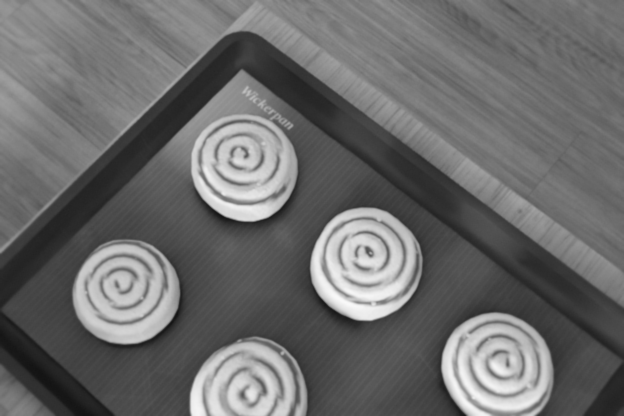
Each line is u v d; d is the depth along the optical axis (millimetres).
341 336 745
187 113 820
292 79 821
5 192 1777
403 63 1886
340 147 805
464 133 1829
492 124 1837
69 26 1912
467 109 1849
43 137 1820
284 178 766
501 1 1941
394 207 785
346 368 735
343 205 786
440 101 1855
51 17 1920
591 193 1785
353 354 739
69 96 1853
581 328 753
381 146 798
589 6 1938
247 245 772
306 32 1911
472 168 805
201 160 764
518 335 715
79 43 1898
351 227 744
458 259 769
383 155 801
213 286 759
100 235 774
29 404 729
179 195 788
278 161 766
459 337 717
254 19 858
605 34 1914
